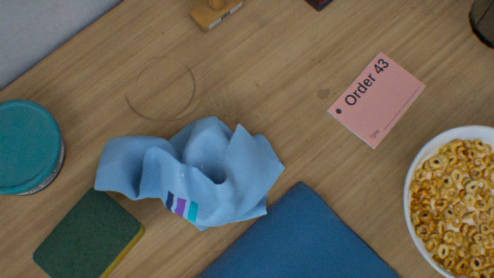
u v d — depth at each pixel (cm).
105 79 56.8
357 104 55.8
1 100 56.0
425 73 57.3
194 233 51.4
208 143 49.0
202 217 48.1
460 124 55.4
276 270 49.2
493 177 48.3
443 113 55.8
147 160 48.6
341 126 55.2
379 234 51.5
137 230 48.4
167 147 51.2
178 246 51.0
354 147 54.5
